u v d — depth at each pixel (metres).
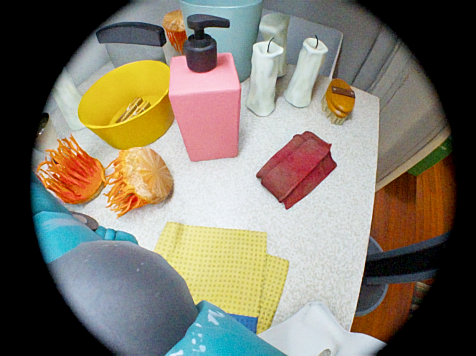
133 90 0.333
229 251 0.235
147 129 0.272
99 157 0.288
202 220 0.254
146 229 0.243
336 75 0.881
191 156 0.279
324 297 0.218
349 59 0.792
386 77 0.658
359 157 0.322
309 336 0.185
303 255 0.241
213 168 0.292
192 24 0.152
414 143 0.830
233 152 0.289
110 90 0.301
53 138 0.247
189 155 0.277
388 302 0.993
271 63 0.265
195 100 0.194
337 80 0.357
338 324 0.186
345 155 0.321
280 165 0.276
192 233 0.242
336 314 0.210
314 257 0.240
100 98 0.289
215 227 0.249
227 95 0.196
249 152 0.310
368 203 0.281
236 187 0.280
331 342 0.179
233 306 0.208
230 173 0.290
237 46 0.309
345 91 0.338
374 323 0.938
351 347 0.186
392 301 0.995
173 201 0.263
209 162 0.297
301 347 0.181
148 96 0.353
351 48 0.749
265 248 0.240
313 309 0.209
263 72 0.277
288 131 0.337
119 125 0.234
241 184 0.282
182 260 0.226
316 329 0.190
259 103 0.329
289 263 0.235
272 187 0.264
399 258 0.664
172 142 0.310
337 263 0.238
